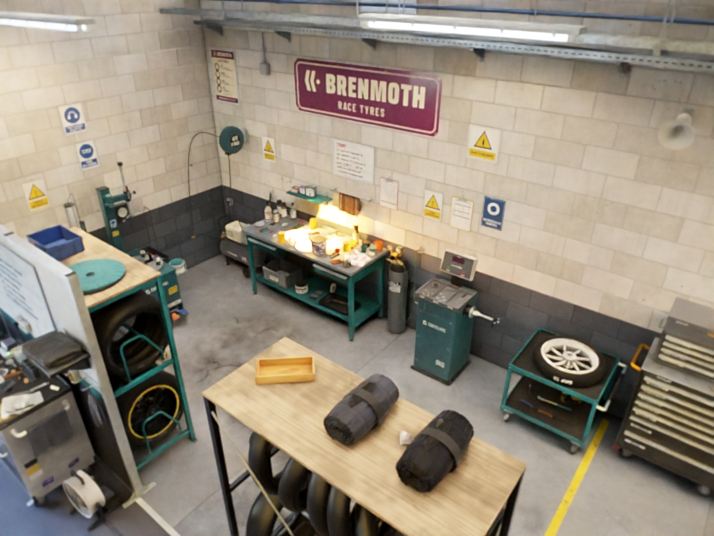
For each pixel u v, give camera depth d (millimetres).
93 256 3935
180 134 6416
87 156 5580
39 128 5120
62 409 3675
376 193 5525
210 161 6901
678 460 3966
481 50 4181
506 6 3986
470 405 4902
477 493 2142
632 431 4120
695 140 3553
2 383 3754
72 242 3886
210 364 5410
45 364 3170
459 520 2035
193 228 7016
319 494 2536
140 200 6258
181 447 4456
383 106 5038
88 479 3733
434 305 4853
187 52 6147
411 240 5477
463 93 4484
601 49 3592
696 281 3898
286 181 6332
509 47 3907
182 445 4475
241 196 7009
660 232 3927
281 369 2800
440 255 5316
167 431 4360
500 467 2256
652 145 3733
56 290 3263
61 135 5308
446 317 4818
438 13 4343
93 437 4136
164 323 3920
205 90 6505
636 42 3084
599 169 4029
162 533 3759
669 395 3810
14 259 3532
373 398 2400
